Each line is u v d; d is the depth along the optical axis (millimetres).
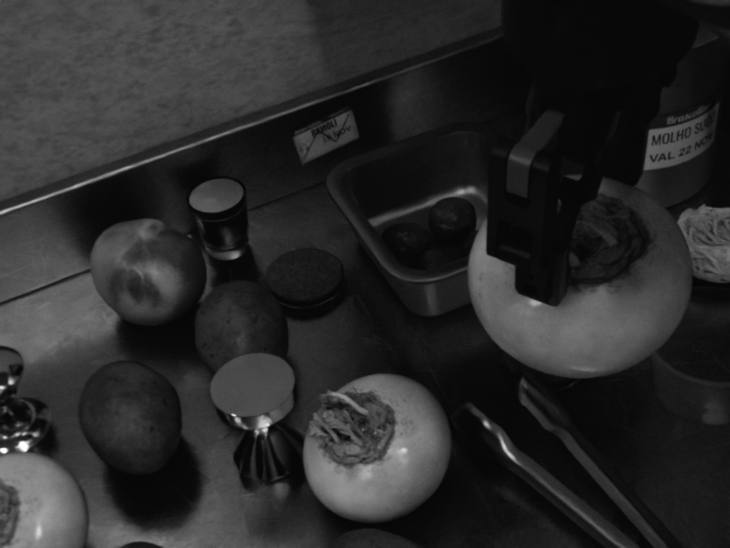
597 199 541
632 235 525
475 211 1019
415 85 1051
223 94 995
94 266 923
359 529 720
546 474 774
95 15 898
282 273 964
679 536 758
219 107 1001
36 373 924
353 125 1046
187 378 904
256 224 1036
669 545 746
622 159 545
